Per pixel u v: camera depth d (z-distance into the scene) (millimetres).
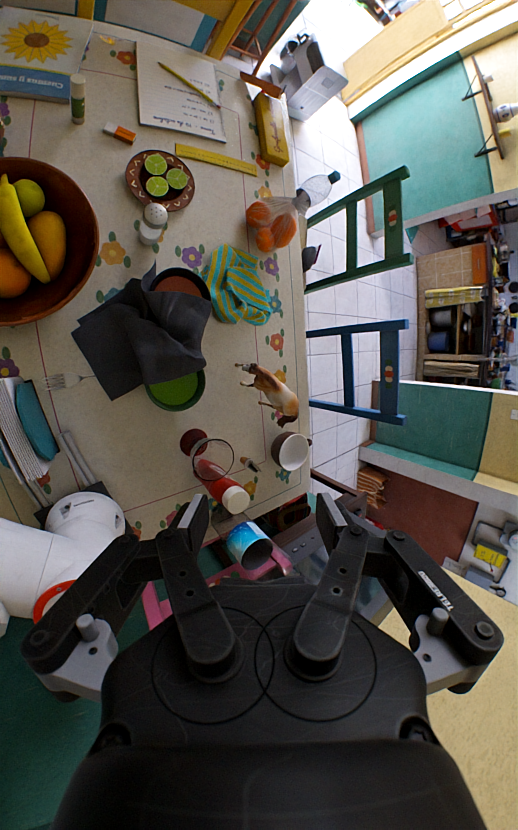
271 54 971
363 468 2438
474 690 425
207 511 139
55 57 171
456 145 1062
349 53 1318
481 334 2462
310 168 1388
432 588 64
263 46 842
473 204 1199
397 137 1340
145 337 378
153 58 261
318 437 1926
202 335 487
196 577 68
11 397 261
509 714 327
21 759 254
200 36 584
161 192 356
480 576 1552
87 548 278
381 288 2102
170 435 494
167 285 396
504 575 1437
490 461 1493
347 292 1825
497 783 193
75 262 313
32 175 217
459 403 1625
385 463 2097
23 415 266
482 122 865
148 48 246
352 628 55
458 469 1658
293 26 956
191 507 121
